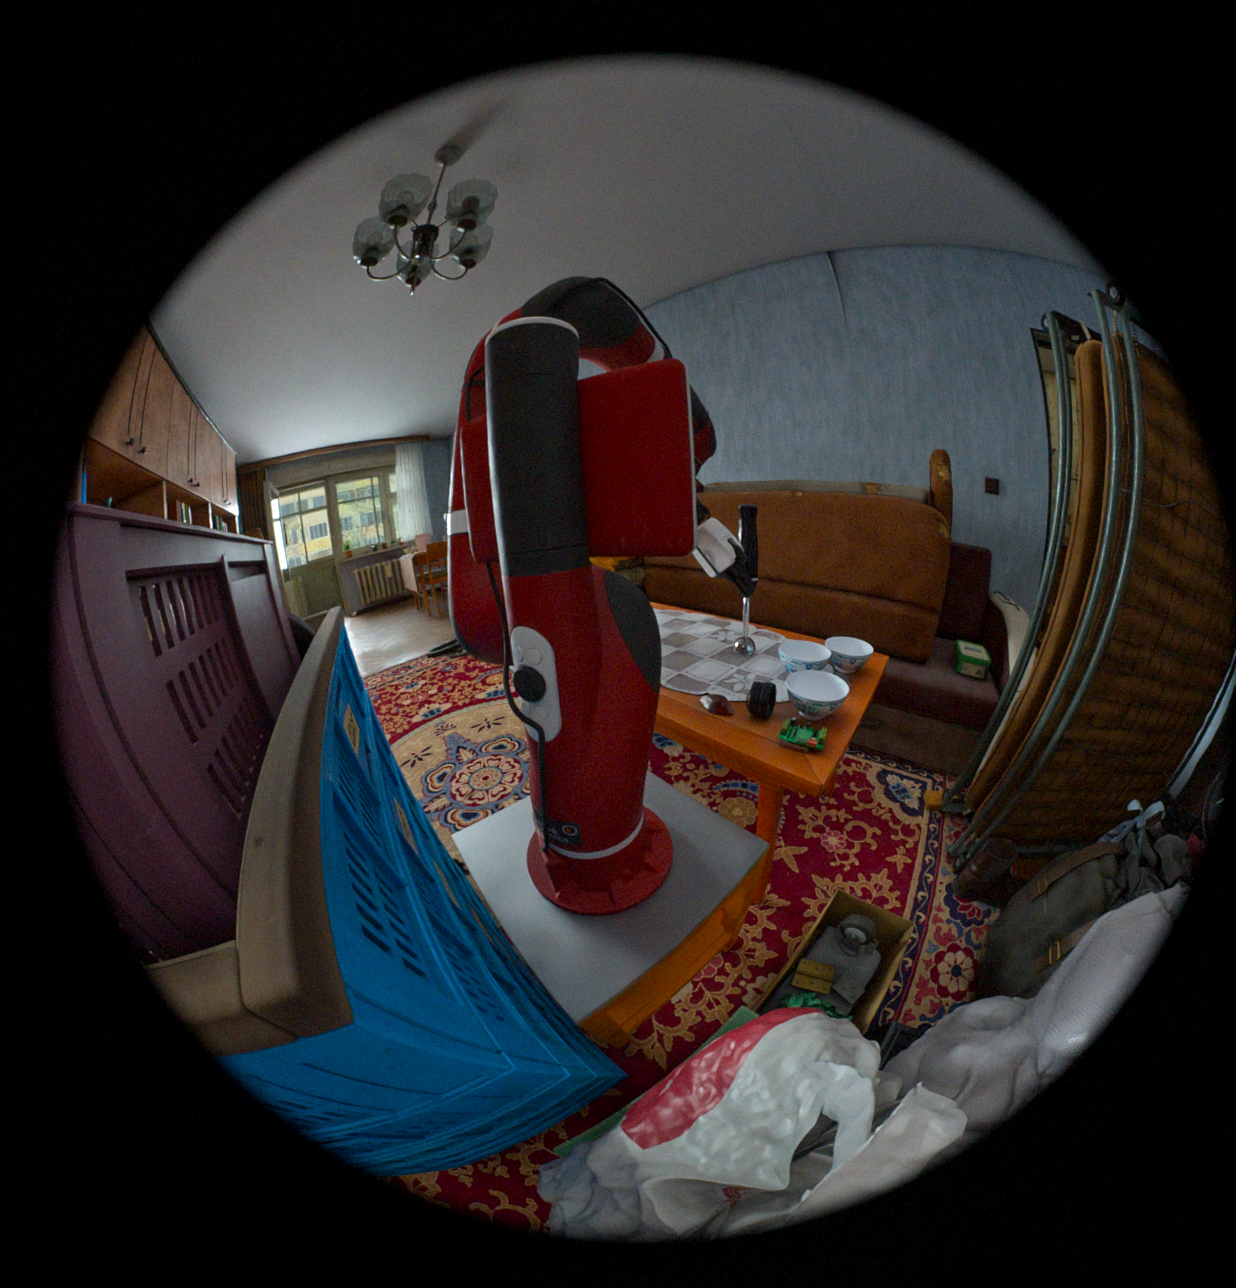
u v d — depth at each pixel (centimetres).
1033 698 48.4
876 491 126.4
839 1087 6.0
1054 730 40.1
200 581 7.6
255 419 145.6
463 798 106.7
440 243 76.5
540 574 25.9
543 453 22.7
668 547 26.4
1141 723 23.1
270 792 7.1
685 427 22.4
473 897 58.8
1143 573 17.7
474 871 39.5
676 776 117.2
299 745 10.1
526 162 39.3
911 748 100.3
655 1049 37.4
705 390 187.0
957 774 93.1
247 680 11.8
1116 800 29.8
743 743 54.8
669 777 116.9
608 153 40.9
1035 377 60.5
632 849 37.6
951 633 121.9
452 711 163.1
